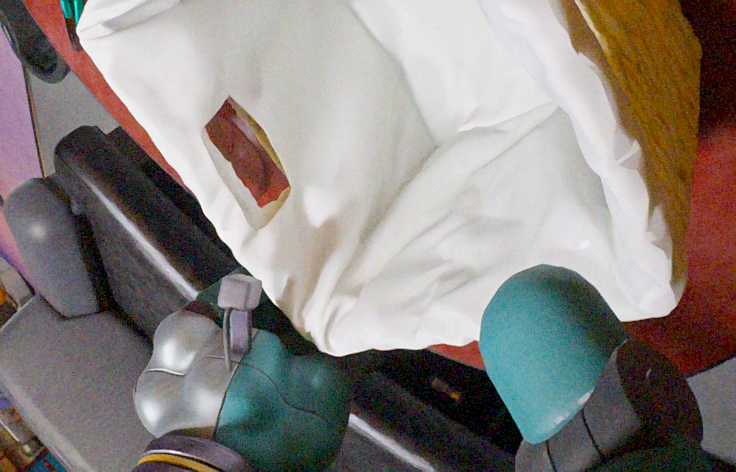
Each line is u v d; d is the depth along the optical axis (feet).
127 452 5.164
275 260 1.213
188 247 4.683
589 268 0.673
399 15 1.394
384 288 1.089
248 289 1.076
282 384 1.170
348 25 1.412
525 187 0.959
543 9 0.498
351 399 1.196
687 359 1.209
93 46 1.193
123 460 5.117
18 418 27.840
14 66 8.521
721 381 2.718
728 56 0.830
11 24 6.525
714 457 2.929
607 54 0.570
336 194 1.255
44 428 5.292
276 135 1.285
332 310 1.177
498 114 1.277
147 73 1.213
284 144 1.298
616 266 0.619
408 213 1.262
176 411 1.179
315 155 1.308
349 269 1.229
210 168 1.207
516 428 4.575
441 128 1.395
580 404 0.283
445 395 4.784
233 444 1.072
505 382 0.341
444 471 3.442
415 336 0.937
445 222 1.127
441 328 0.895
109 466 5.082
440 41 1.351
